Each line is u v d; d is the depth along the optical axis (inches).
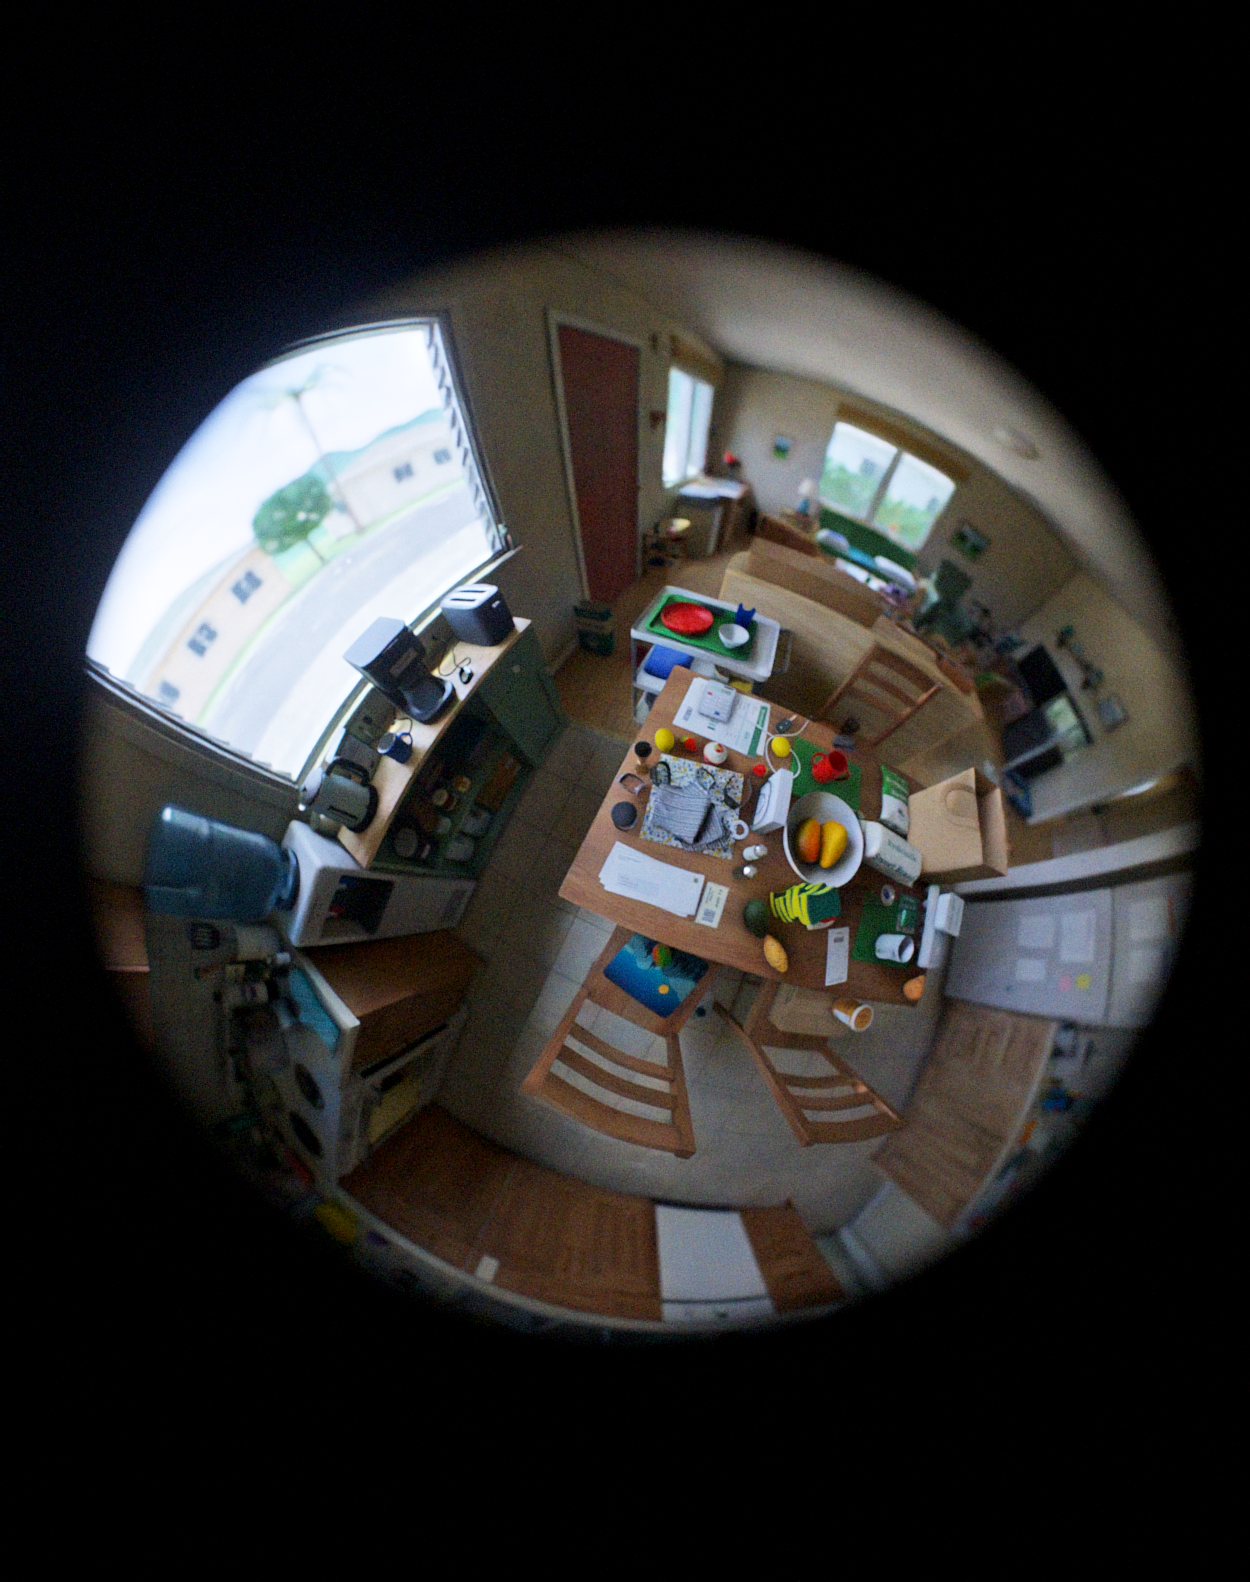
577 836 57.51
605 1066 39.94
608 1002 31.38
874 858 23.82
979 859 15.58
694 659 52.65
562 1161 28.30
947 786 19.33
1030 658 52.52
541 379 15.06
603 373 19.90
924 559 77.69
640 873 26.73
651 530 77.33
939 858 21.26
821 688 50.97
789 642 36.58
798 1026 25.68
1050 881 20.11
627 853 27.47
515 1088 36.37
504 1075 37.47
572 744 65.20
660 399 35.45
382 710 30.86
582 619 65.47
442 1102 31.95
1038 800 51.32
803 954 23.60
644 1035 42.83
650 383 28.52
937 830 22.84
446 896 43.13
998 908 33.54
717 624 39.95
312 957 17.09
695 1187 24.67
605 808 29.27
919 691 36.94
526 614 51.78
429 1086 28.15
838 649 41.03
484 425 16.51
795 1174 23.31
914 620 90.11
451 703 32.09
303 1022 11.38
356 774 25.28
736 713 33.51
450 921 46.12
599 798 60.52
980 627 74.13
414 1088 20.63
